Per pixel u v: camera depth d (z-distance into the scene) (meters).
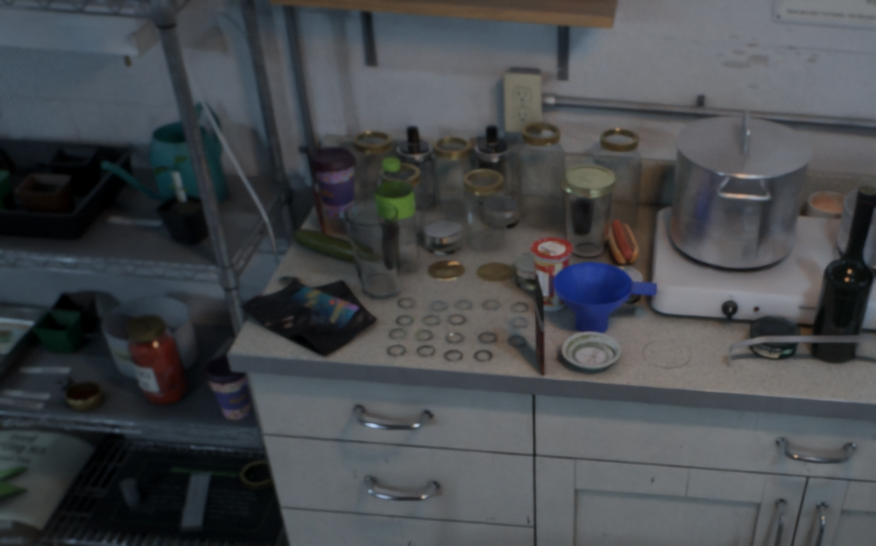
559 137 1.903
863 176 2.019
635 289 1.688
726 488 1.818
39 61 1.974
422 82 1.957
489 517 1.904
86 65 1.974
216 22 1.904
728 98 1.944
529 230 1.977
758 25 1.850
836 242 1.855
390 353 1.662
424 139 2.036
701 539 1.921
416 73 1.946
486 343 1.699
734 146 1.688
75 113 2.041
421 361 1.656
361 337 1.695
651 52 1.894
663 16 1.848
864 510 1.834
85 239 1.870
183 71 1.593
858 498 1.815
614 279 1.741
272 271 2.266
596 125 1.995
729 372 1.676
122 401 2.128
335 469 1.843
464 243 1.930
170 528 2.385
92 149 1.977
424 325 1.730
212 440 2.624
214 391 2.052
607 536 1.931
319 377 1.668
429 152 1.948
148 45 1.777
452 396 1.712
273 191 2.035
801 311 1.745
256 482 2.511
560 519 1.896
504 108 1.928
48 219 1.827
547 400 1.706
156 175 1.771
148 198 1.990
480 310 1.770
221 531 2.386
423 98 1.978
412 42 1.907
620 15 1.851
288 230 2.136
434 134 2.028
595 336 1.699
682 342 1.731
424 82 1.957
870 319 1.748
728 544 1.926
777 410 1.658
